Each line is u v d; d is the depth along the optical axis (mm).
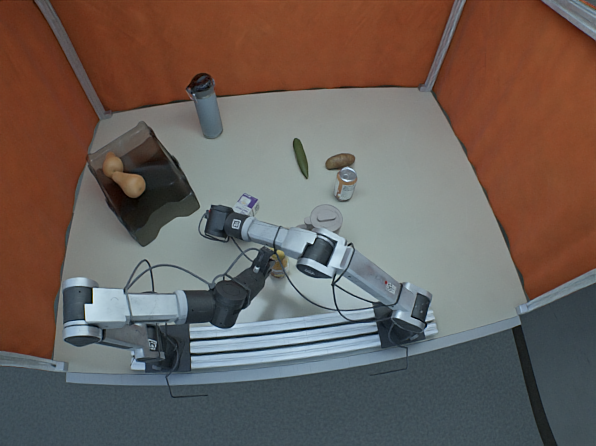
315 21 1063
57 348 783
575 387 1191
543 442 1357
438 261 956
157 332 662
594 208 622
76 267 917
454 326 854
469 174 1132
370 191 1080
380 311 843
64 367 741
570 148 678
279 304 886
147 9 918
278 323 831
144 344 619
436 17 1059
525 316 1585
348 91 1340
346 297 899
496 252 972
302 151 1115
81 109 1103
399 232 1005
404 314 683
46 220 862
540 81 736
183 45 1070
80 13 853
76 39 933
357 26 1095
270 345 801
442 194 1082
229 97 1307
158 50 1074
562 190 729
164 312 477
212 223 732
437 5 1012
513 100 865
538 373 1434
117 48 1020
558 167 732
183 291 513
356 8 1027
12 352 589
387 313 836
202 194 1062
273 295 899
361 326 829
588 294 1143
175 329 806
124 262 933
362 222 1020
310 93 1326
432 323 832
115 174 868
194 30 1031
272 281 919
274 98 1305
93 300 414
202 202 1046
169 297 496
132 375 771
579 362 1176
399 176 1115
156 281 908
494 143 1006
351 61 1240
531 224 871
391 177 1112
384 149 1177
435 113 1294
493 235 1004
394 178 1110
